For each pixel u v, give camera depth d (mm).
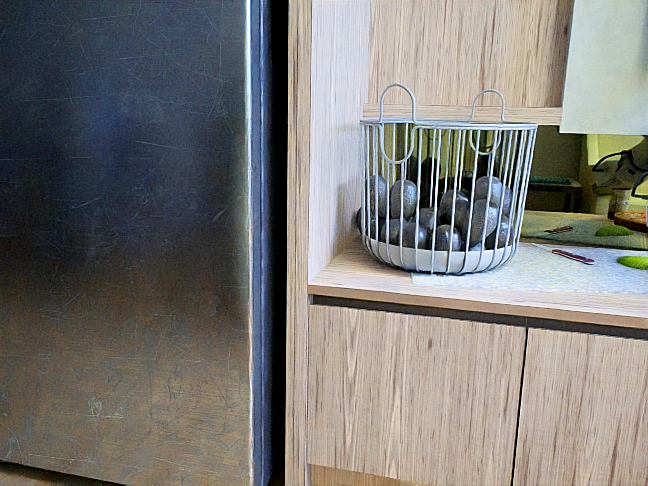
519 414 1227
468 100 1664
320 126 1272
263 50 1177
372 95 1726
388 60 1695
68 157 1248
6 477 1493
